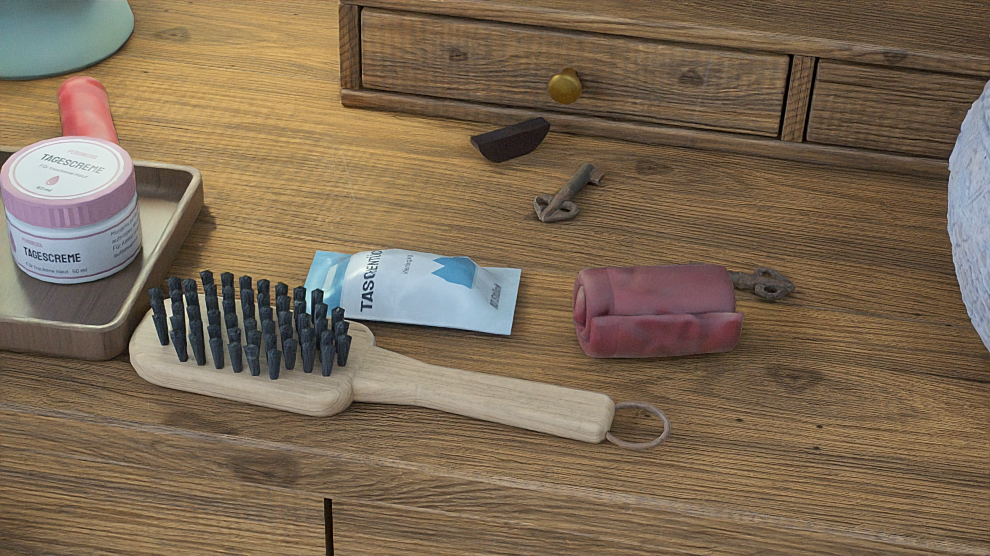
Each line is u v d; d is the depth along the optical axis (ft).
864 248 2.925
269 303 2.598
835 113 3.076
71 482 2.641
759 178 3.102
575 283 2.663
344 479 2.471
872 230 2.972
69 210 2.646
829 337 2.714
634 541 2.436
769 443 2.497
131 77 3.334
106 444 2.519
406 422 2.509
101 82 3.314
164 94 3.284
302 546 2.630
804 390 2.601
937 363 2.667
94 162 2.741
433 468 2.431
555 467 2.439
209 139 3.152
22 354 2.612
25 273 2.758
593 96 3.148
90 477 2.626
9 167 2.721
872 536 2.350
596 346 2.571
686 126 3.171
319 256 2.821
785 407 2.566
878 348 2.694
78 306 2.690
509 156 3.122
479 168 3.099
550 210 2.956
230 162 3.088
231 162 3.088
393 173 3.075
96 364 2.597
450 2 3.089
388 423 2.506
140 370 2.554
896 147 3.094
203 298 2.669
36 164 2.730
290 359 2.514
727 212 3.005
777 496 2.404
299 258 2.846
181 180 2.946
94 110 3.088
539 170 3.100
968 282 2.518
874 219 3.001
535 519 2.447
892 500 2.405
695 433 2.510
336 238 2.898
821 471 2.450
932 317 2.767
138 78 3.332
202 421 2.496
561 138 3.196
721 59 3.054
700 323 2.564
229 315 2.546
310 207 2.975
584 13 3.057
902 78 3.010
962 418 2.558
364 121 3.224
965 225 2.469
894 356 2.678
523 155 3.141
